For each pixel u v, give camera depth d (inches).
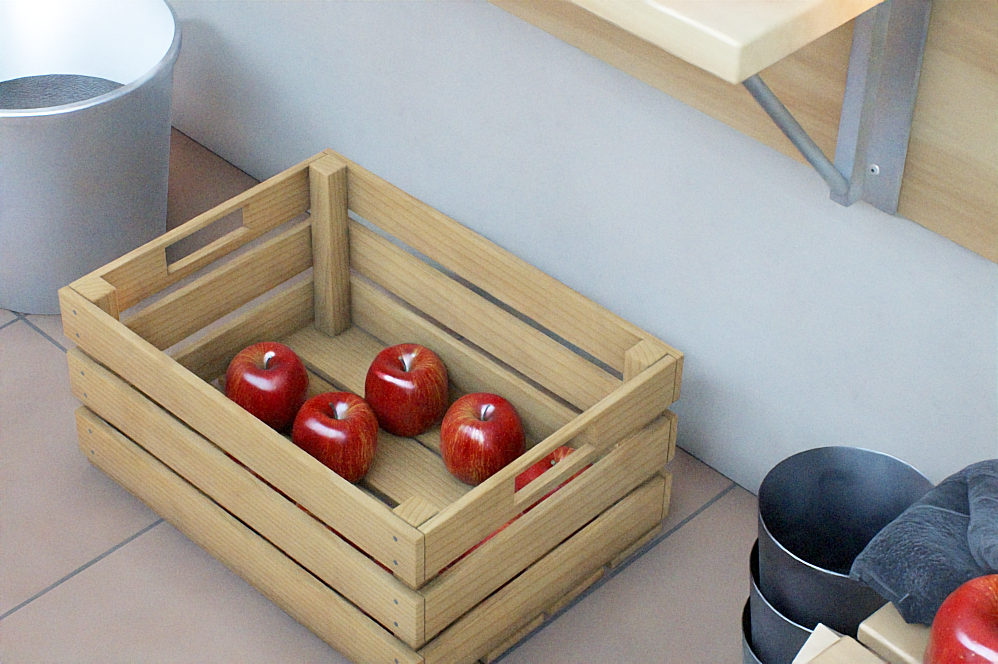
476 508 59.01
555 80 68.09
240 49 80.46
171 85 74.77
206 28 81.52
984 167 55.97
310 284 74.43
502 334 69.52
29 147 71.02
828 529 59.99
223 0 79.83
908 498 58.37
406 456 70.42
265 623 65.00
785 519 59.19
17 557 67.00
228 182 83.51
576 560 64.84
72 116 70.30
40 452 70.88
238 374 70.00
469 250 68.74
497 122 71.19
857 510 59.53
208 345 71.80
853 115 55.99
